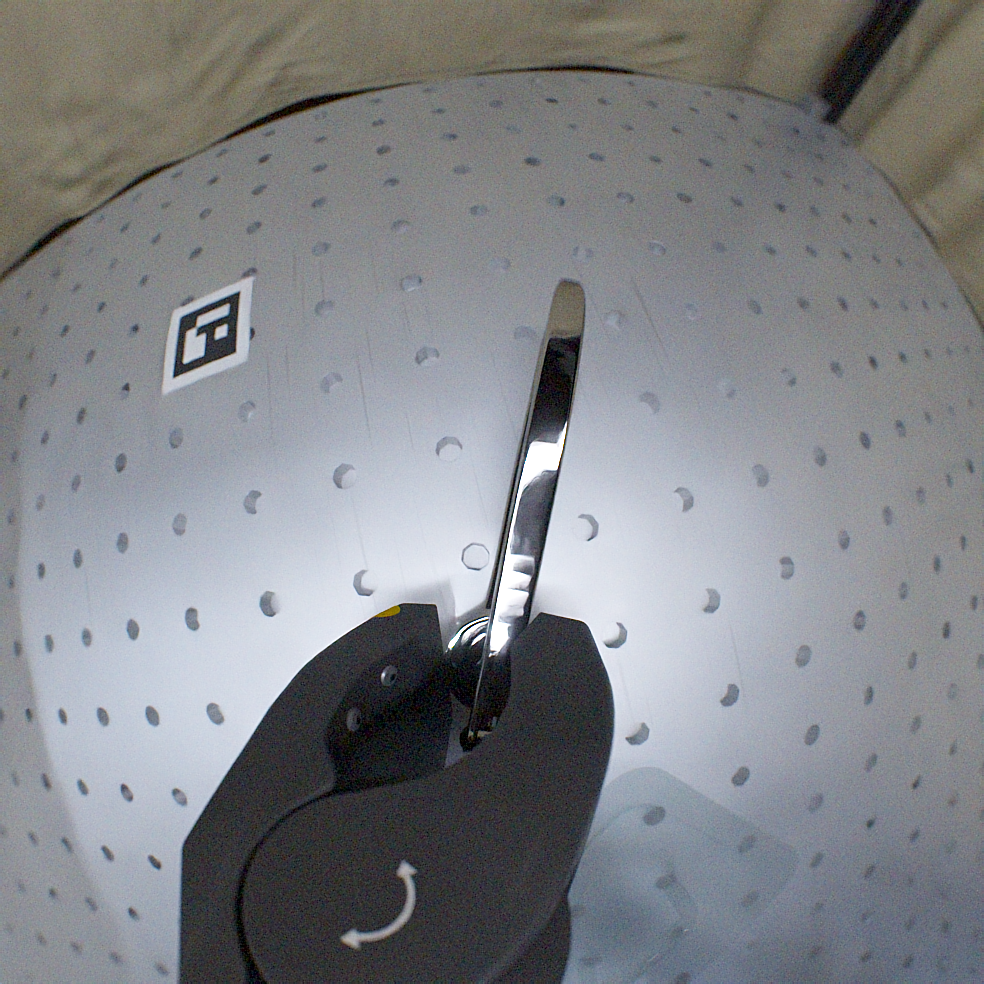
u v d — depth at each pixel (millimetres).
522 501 135
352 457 193
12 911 110
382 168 237
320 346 205
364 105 260
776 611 181
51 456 191
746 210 238
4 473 188
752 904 143
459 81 270
